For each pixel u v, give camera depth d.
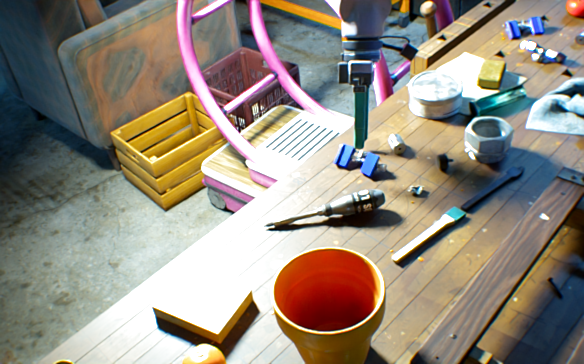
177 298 0.976
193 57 2.175
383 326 0.922
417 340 0.897
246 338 0.933
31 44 2.542
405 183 1.152
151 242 2.411
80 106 2.523
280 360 0.898
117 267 2.331
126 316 0.990
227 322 0.933
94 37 2.418
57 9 2.376
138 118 2.628
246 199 2.308
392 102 1.352
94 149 2.920
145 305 1.002
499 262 0.921
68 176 2.786
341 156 1.205
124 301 1.014
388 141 1.251
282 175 2.185
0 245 2.494
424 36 3.369
